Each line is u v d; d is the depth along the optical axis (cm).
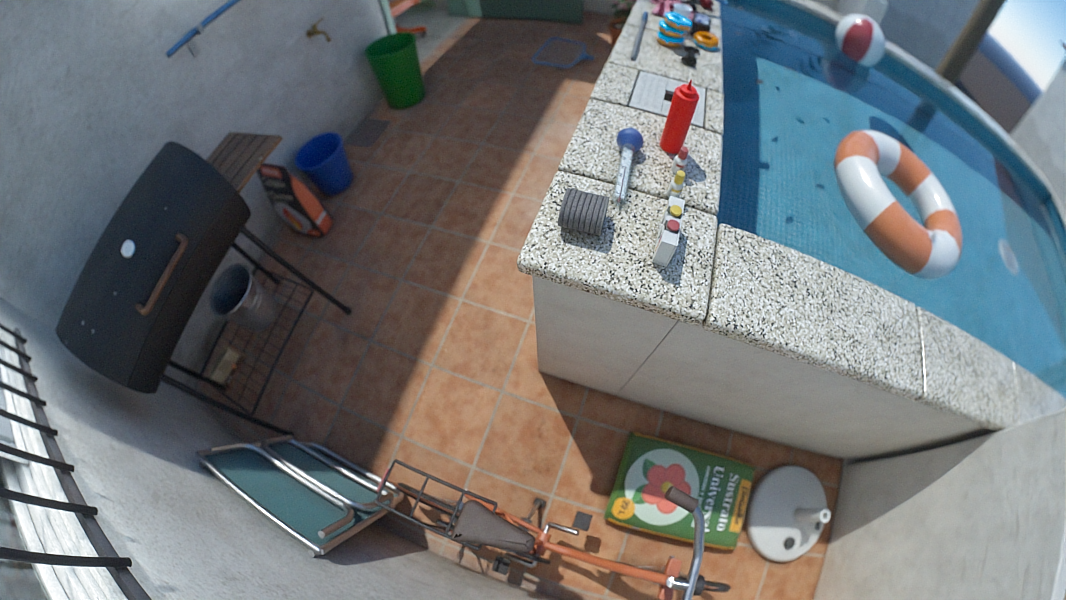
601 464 127.7
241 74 117.7
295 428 133.4
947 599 40.8
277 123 150.4
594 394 138.5
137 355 64.4
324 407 137.4
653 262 68.9
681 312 65.4
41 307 55.7
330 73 169.4
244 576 44.7
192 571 35.6
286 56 136.5
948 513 56.9
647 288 66.9
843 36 130.0
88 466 34.6
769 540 105.8
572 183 77.7
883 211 74.9
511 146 193.9
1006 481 39.6
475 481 126.1
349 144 202.2
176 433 84.3
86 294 52.3
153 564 29.6
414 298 156.9
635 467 117.9
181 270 75.1
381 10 180.8
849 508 104.9
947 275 72.0
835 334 61.9
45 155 45.0
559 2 244.8
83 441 38.9
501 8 258.4
